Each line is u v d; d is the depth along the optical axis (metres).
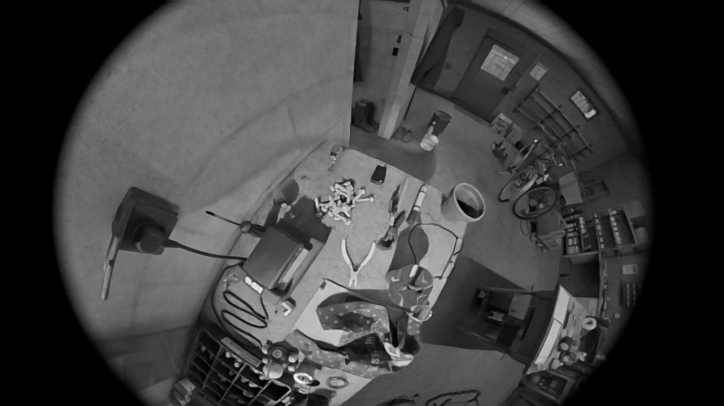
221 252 0.293
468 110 2.243
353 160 0.440
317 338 0.257
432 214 0.392
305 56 0.164
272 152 0.303
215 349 0.173
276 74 0.159
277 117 0.244
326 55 0.194
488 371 0.546
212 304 0.251
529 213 1.247
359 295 0.306
